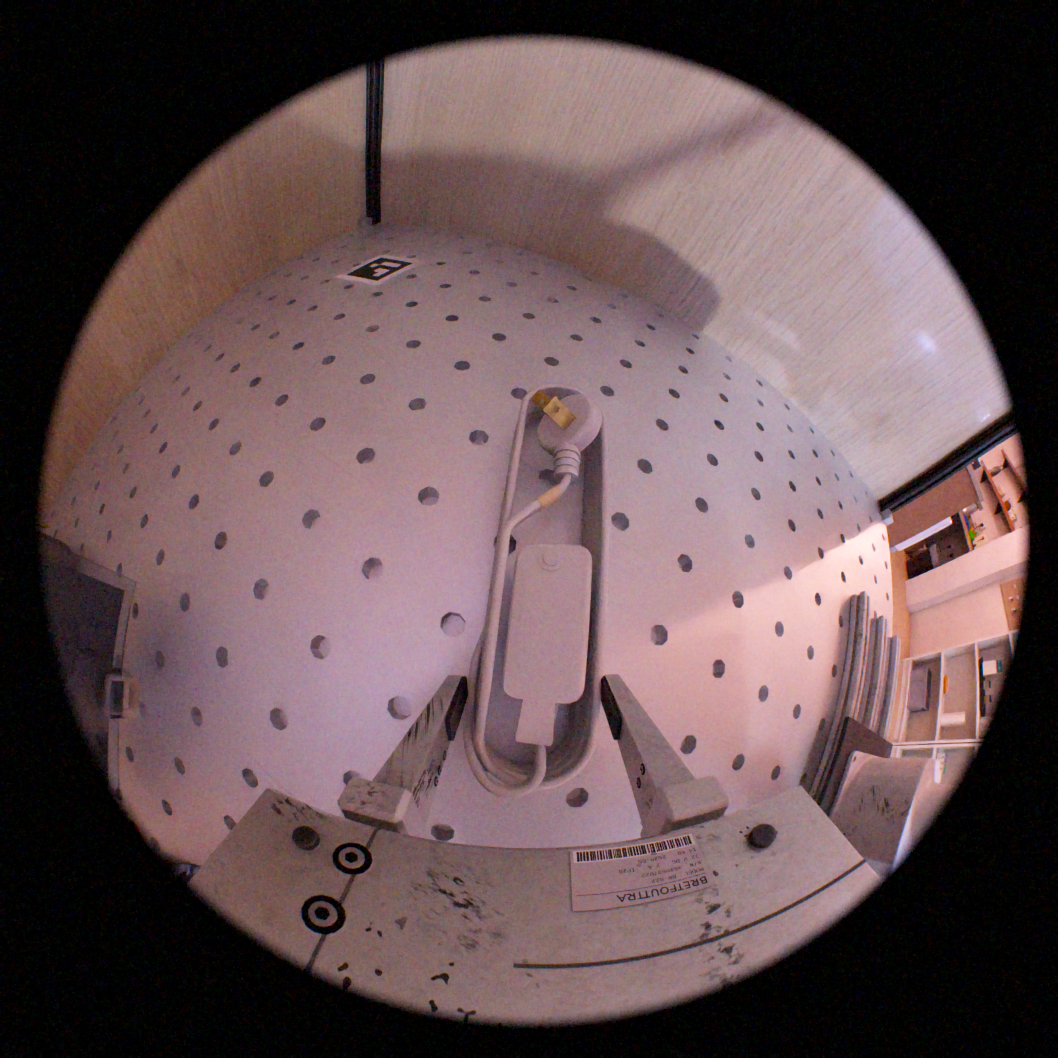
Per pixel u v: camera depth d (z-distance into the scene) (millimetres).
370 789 55
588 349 261
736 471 240
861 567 246
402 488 178
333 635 141
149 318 126
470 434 203
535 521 186
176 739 82
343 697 130
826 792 117
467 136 192
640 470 216
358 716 128
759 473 248
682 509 211
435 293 262
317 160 162
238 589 134
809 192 103
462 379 219
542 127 165
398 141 200
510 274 301
